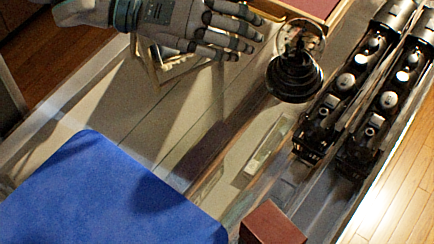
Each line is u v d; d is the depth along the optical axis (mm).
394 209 1684
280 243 610
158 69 776
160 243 668
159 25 619
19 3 2054
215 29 802
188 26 602
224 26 604
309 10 882
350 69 712
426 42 732
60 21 626
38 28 2250
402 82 681
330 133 706
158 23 618
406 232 1635
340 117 676
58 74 2090
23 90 2054
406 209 1681
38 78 2085
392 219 1665
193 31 603
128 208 698
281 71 764
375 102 684
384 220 1665
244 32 609
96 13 625
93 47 2162
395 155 1799
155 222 685
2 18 2040
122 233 678
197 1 600
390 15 756
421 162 1777
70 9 612
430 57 728
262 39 645
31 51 2173
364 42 744
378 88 700
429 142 1821
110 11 625
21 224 692
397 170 1766
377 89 728
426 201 1692
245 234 647
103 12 623
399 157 1794
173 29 612
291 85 763
